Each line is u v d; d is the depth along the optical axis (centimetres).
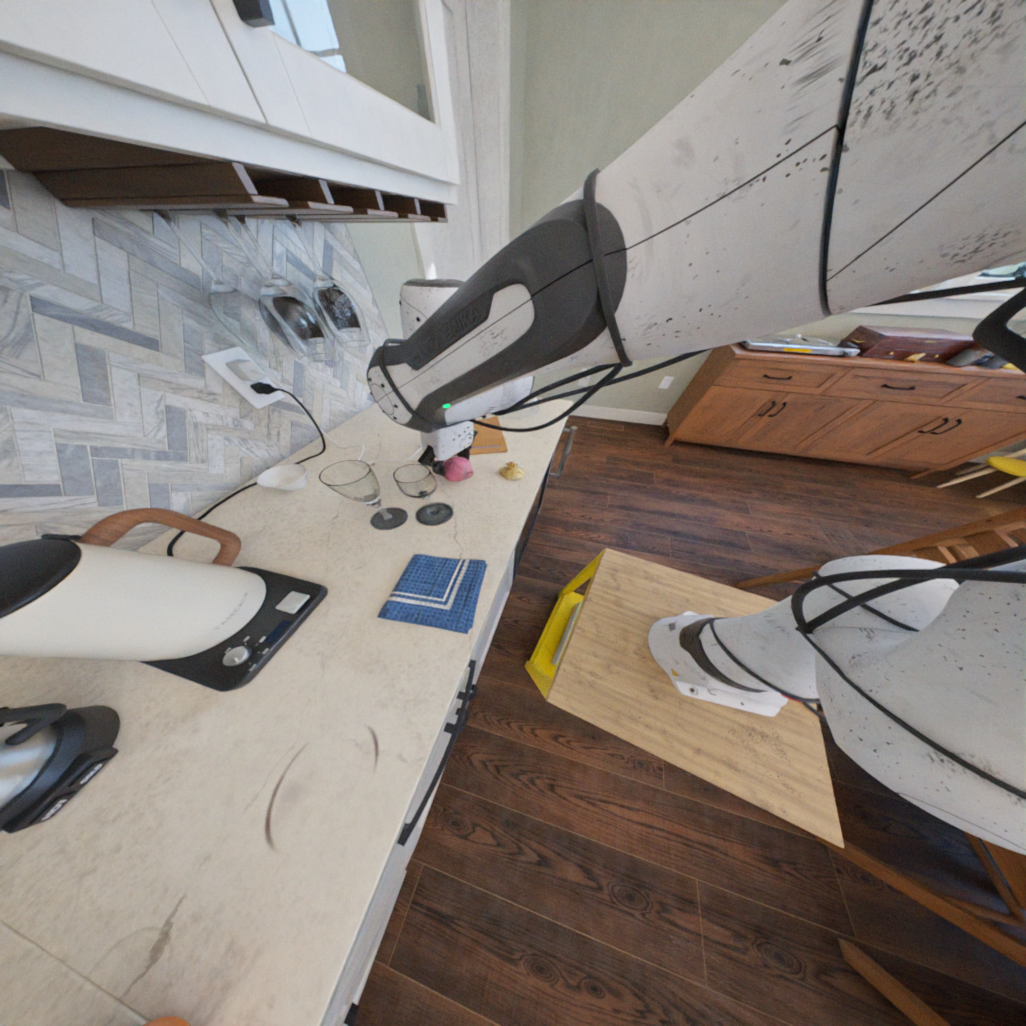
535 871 69.9
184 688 31.2
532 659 94.8
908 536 151.0
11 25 13.9
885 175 6.6
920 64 5.5
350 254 63.4
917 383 137.9
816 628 24.8
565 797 79.3
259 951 19.7
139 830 23.7
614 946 62.6
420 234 80.5
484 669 102.8
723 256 9.0
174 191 26.7
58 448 35.1
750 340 146.0
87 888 21.6
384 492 55.6
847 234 7.6
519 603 121.6
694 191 8.3
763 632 30.4
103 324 35.4
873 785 81.5
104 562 23.6
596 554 140.9
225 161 24.2
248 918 20.7
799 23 6.4
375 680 31.9
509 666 103.6
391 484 57.4
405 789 25.6
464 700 39.0
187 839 23.4
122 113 18.3
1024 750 13.4
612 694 43.7
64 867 22.3
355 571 42.3
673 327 11.5
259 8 19.9
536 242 10.0
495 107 98.9
